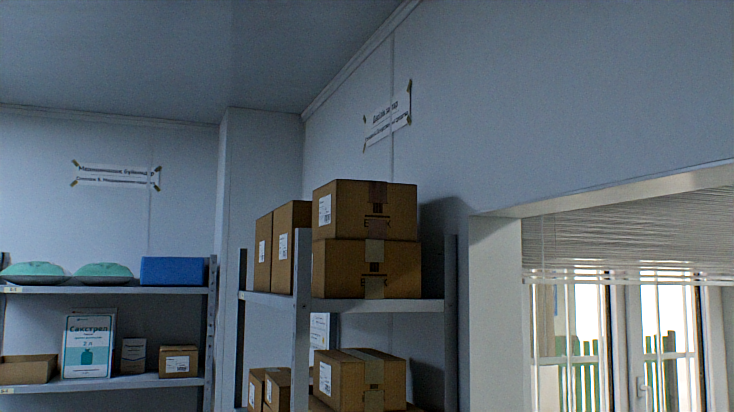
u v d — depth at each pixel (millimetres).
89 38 2162
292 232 1649
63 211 3046
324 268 1386
